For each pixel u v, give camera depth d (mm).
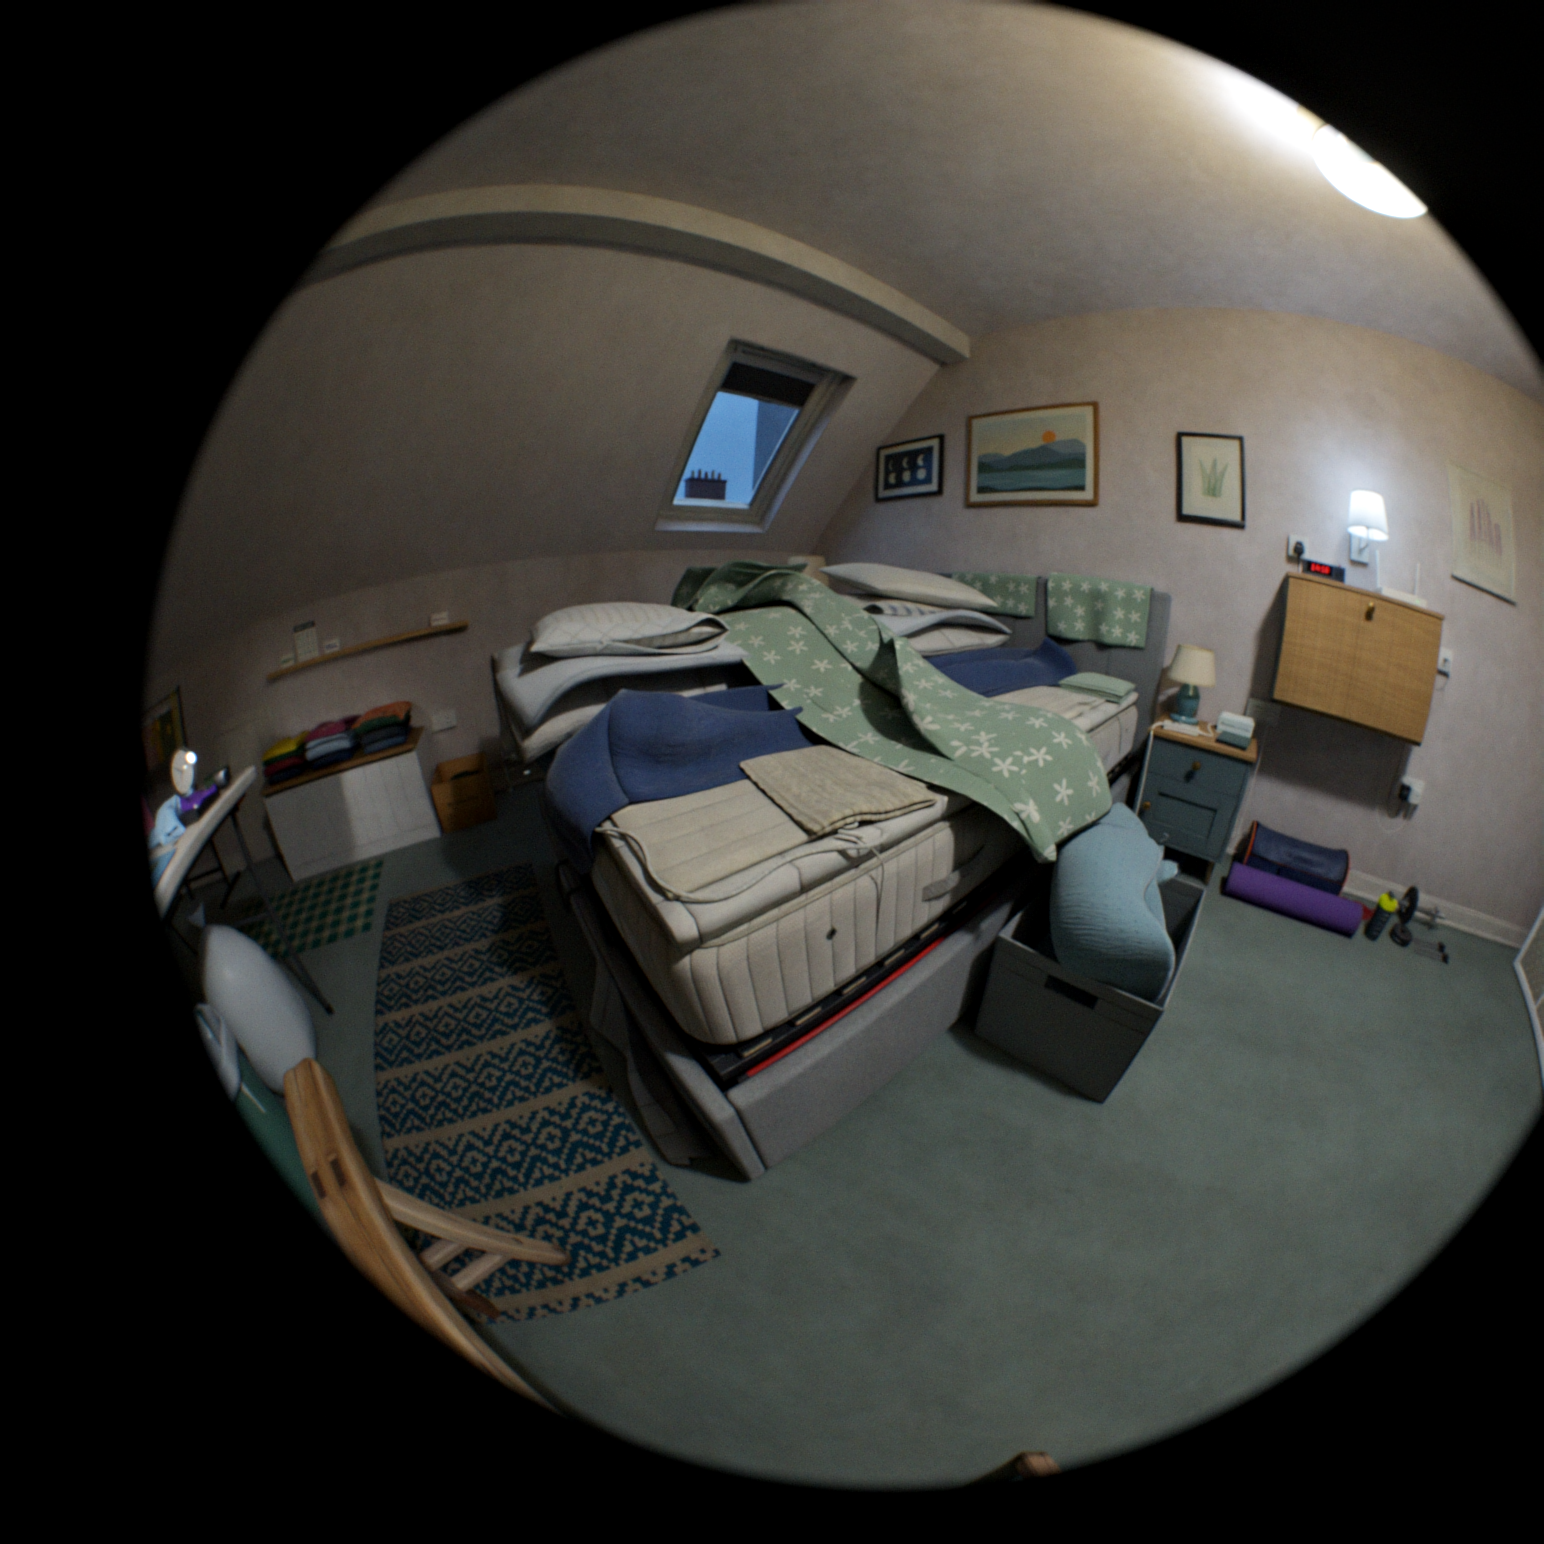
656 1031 581
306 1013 310
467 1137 414
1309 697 1184
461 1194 277
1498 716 654
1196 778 1432
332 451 537
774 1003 558
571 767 616
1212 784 1393
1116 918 680
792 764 837
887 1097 788
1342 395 850
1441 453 587
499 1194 334
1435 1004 567
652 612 982
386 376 535
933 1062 880
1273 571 1347
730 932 509
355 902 864
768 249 1026
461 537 1413
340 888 878
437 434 933
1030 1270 389
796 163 616
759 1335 251
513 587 1795
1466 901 779
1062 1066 790
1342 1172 311
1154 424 1496
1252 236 520
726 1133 470
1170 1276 293
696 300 1178
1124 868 761
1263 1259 228
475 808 1580
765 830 632
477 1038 670
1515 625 509
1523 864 505
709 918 479
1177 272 935
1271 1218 314
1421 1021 551
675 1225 435
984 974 987
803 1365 201
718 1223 464
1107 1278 335
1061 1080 797
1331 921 1073
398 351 498
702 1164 581
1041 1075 827
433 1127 381
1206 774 1403
